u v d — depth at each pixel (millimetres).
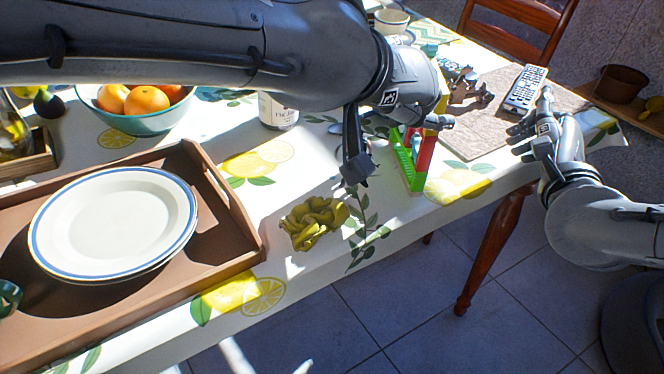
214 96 862
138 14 179
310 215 607
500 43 1508
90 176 622
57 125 764
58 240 546
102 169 659
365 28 267
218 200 643
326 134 791
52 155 666
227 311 521
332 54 267
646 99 1607
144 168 642
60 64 159
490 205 1798
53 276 507
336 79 286
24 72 163
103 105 739
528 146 605
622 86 1514
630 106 1560
